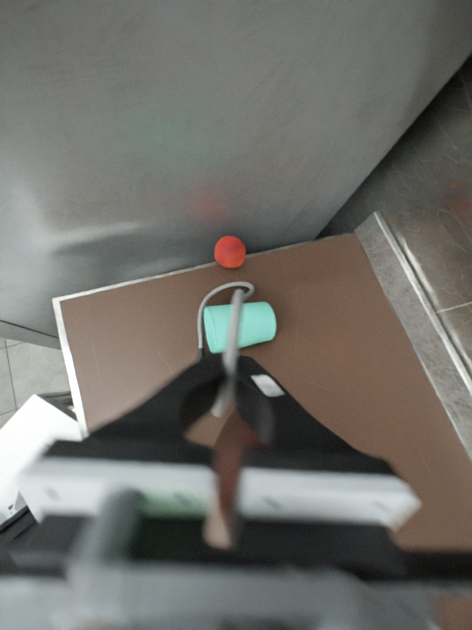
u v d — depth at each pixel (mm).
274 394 94
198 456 54
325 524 55
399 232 421
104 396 308
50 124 178
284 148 278
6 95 155
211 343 352
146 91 179
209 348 357
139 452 53
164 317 354
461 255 345
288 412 85
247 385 98
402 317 446
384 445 377
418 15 195
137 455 52
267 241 496
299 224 474
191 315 364
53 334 562
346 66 214
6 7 123
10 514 513
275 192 351
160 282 368
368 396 394
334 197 423
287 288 417
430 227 372
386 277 453
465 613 334
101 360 319
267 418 90
